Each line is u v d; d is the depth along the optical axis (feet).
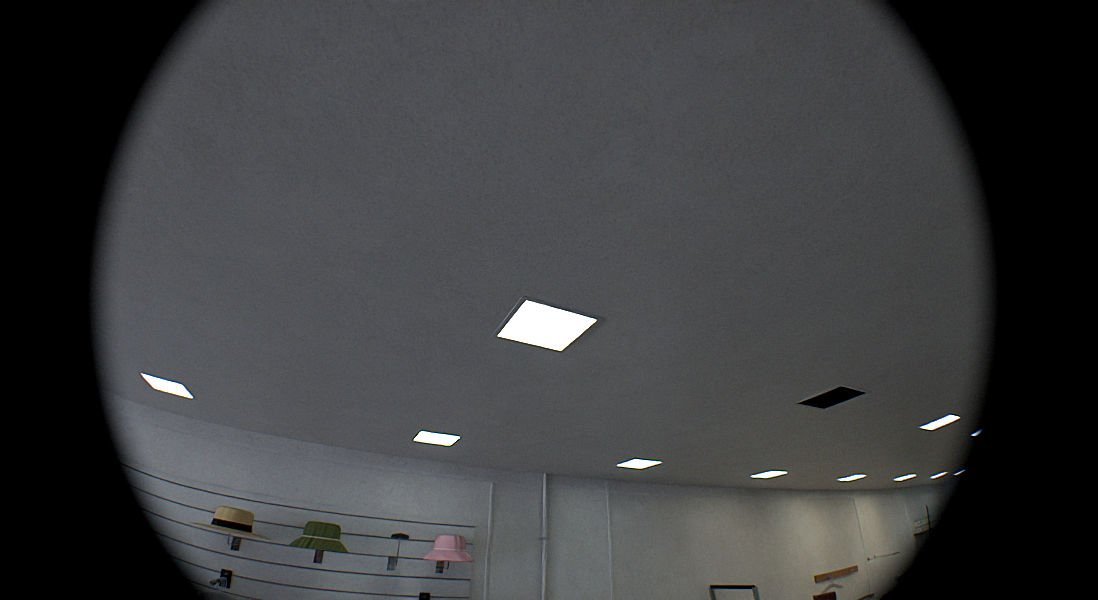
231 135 1.840
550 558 8.199
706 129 1.826
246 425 6.631
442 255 2.633
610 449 7.060
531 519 8.470
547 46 1.534
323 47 1.512
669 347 3.694
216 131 1.813
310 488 6.961
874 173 1.968
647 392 4.670
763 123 1.780
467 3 1.396
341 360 4.075
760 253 2.558
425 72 1.623
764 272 2.725
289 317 3.356
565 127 1.842
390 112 1.778
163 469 5.915
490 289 2.953
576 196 2.192
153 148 1.855
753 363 3.978
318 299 3.106
